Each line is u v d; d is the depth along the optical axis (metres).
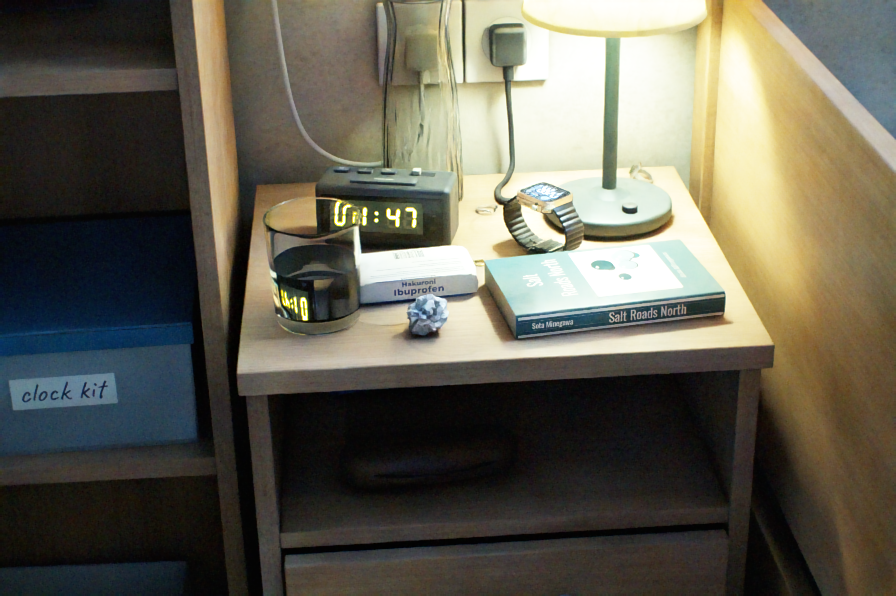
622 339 1.252
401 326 1.281
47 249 1.479
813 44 1.572
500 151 1.598
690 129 1.603
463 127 1.584
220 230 1.323
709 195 1.561
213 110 1.313
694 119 1.565
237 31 1.523
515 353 1.234
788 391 1.312
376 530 1.315
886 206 1.046
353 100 1.563
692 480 1.370
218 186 1.325
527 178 1.573
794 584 1.352
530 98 1.575
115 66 1.220
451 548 1.319
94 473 1.367
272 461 1.276
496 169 1.606
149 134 1.532
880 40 1.576
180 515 1.728
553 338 1.256
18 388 1.347
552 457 1.409
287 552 1.415
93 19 1.344
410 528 1.317
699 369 1.244
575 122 1.590
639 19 1.316
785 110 1.278
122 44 1.274
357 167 1.439
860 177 1.097
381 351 1.242
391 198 1.393
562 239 1.434
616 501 1.342
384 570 1.309
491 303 1.316
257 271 1.384
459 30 1.530
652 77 1.575
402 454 1.346
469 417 1.476
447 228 1.399
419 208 1.392
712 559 1.329
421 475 1.337
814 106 1.197
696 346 1.239
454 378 1.231
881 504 1.087
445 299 1.325
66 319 1.343
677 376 1.525
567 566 1.321
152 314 1.349
